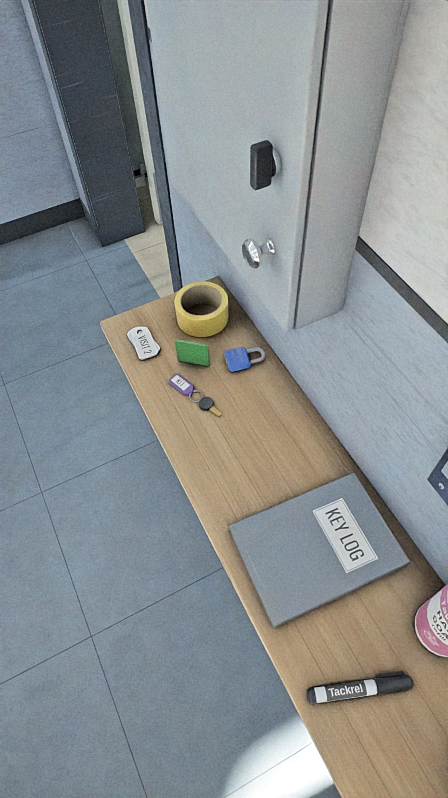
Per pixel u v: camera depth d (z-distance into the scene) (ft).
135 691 4.704
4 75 6.440
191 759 4.414
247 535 2.522
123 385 6.539
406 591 2.405
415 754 2.071
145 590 5.179
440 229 1.551
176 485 5.777
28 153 7.254
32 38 6.271
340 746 2.094
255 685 4.694
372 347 2.153
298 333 2.762
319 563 2.437
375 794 2.007
